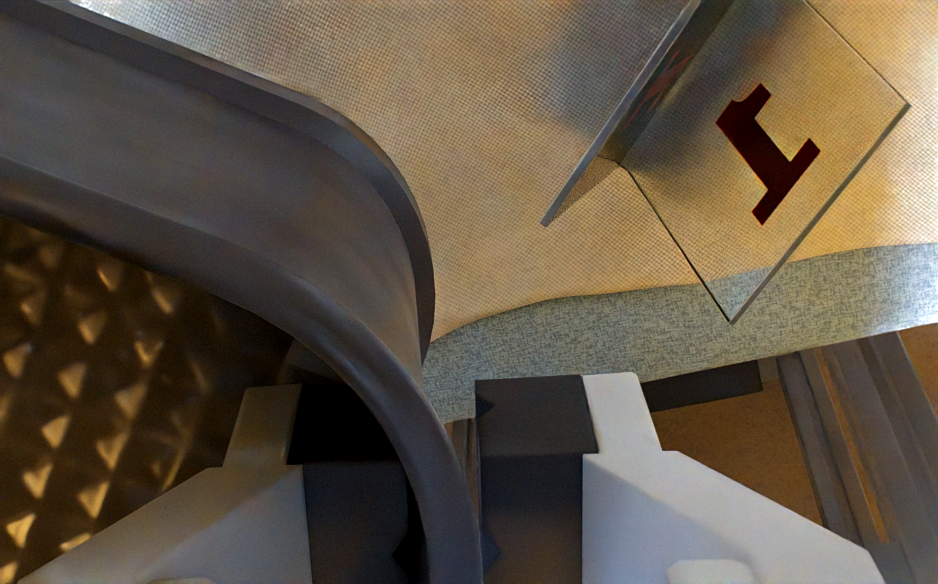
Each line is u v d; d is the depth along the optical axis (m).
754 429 1.605
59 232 0.085
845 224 0.478
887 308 0.496
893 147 0.462
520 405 0.112
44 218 0.085
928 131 0.459
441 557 0.092
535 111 0.460
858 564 0.086
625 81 0.454
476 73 0.454
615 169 0.461
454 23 0.445
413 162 0.473
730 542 0.090
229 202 0.111
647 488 0.098
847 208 0.474
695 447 1.622
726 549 0.090
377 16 0.446
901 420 0.714
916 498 0.651
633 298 0.498
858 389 0.735
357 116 0.465
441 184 0.477
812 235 0.481
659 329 0.505
